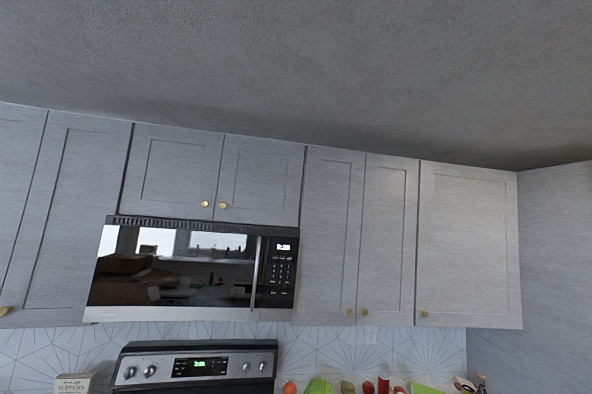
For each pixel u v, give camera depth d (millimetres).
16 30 682
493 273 1230
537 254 1191
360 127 1144
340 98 886
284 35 597
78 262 918
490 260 1236
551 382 1107
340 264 1095
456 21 524
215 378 1143
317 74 749
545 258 1159
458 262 1202
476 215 1250
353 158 1155
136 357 1113
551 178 1171
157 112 1156
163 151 1014
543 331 1145
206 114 1134
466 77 707
